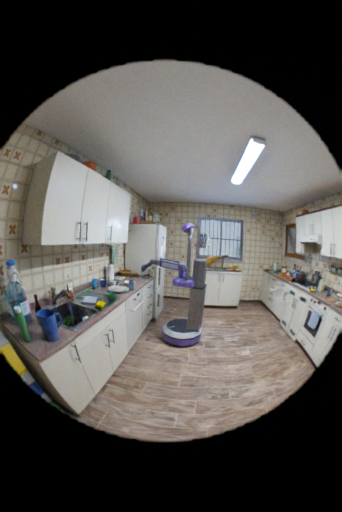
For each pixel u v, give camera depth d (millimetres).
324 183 1192
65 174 995
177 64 321
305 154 884
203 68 331
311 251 2176
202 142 1341
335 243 1216
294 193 2086
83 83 379
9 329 562
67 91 394
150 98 722
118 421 658
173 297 4362
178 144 1433
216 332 2559
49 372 528
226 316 3203
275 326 2427
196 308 2180
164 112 905
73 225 1206
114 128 1101
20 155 671
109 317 1388
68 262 1591
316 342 1038
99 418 626
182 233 4241
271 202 3026
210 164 1843
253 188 2441
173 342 2138
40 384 587
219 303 3600
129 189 3034
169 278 4365
